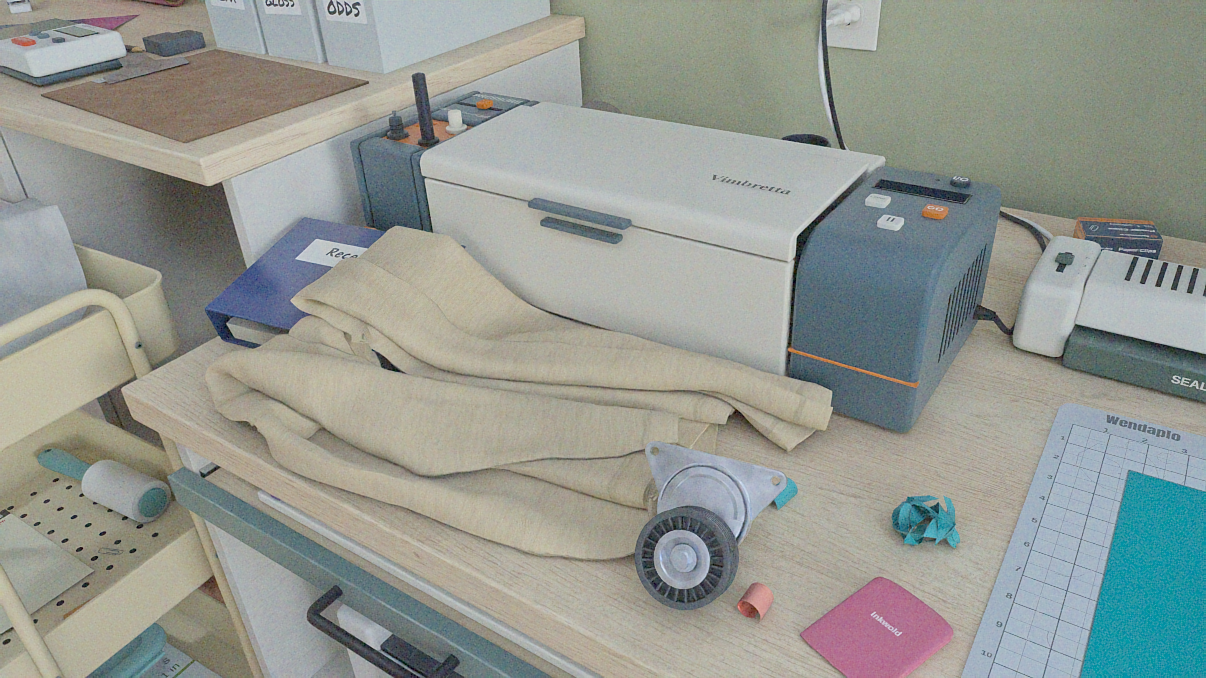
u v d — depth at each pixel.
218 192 1.438
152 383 0.807
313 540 0.765
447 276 0.801
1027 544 0.584
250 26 1.154
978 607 0.544
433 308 0.774
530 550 0.599
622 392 0.716
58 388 0.860
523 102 0.977
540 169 0.789
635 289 0.764
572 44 1.247
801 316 0.681
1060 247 0.786
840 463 0.663
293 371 0.712
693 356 0.697
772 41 1.115
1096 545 0.580
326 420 0.695
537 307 0.847
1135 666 0.502
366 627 0.884
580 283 0.798
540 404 0.698
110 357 0.898
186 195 1.394
